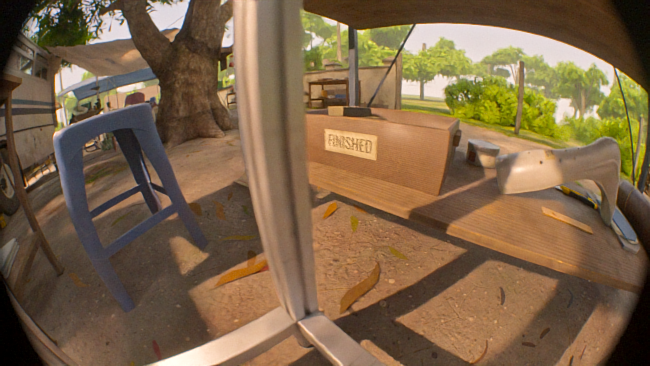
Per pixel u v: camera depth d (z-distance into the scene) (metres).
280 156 0.147
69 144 0.175
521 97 2.350
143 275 0.393
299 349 0.290
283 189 0.157
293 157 0.155
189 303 0.354
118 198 0.478
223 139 2.044
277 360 0.265
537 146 1.874
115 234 0.526
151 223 0.382
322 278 0.459
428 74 16.624
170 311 0.319
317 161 0.502
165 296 0.353
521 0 0.165
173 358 0.142
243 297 0.396
